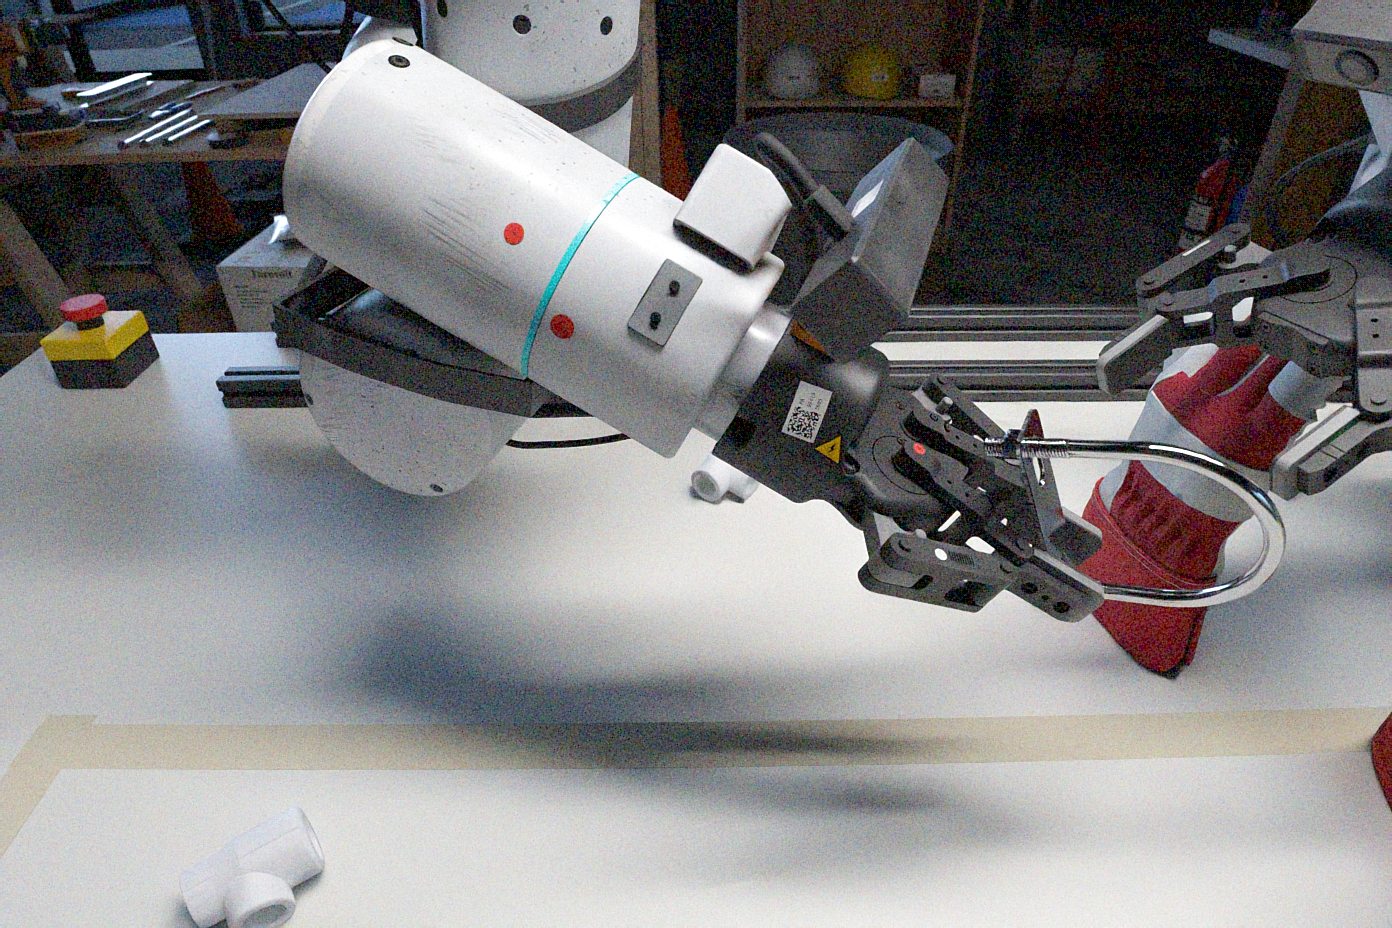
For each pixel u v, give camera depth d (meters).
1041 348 0.883
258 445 0.747
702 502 0.674
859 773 0.471
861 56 2.972
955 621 0.565
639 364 0.323
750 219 0.321
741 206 0.321
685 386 0.323
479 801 0.458
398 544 0.635
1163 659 0.516
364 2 0.642
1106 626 0.553
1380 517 0.649
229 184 4.146
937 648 0.546
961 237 3.428
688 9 5.025
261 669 0.536
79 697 0.517
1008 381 0.781
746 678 0.527
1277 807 0.448
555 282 0.318
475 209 0.315
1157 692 0.514
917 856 0.430
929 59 3.213
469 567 0.614
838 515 0.659
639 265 0.318
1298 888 0.411
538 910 0.409
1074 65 4.456
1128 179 4.069
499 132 0.323
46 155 1.721
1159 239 3.405
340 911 0.409
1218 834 0.436
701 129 4.895
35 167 2.125
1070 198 3.832
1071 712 0.502
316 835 0.442
